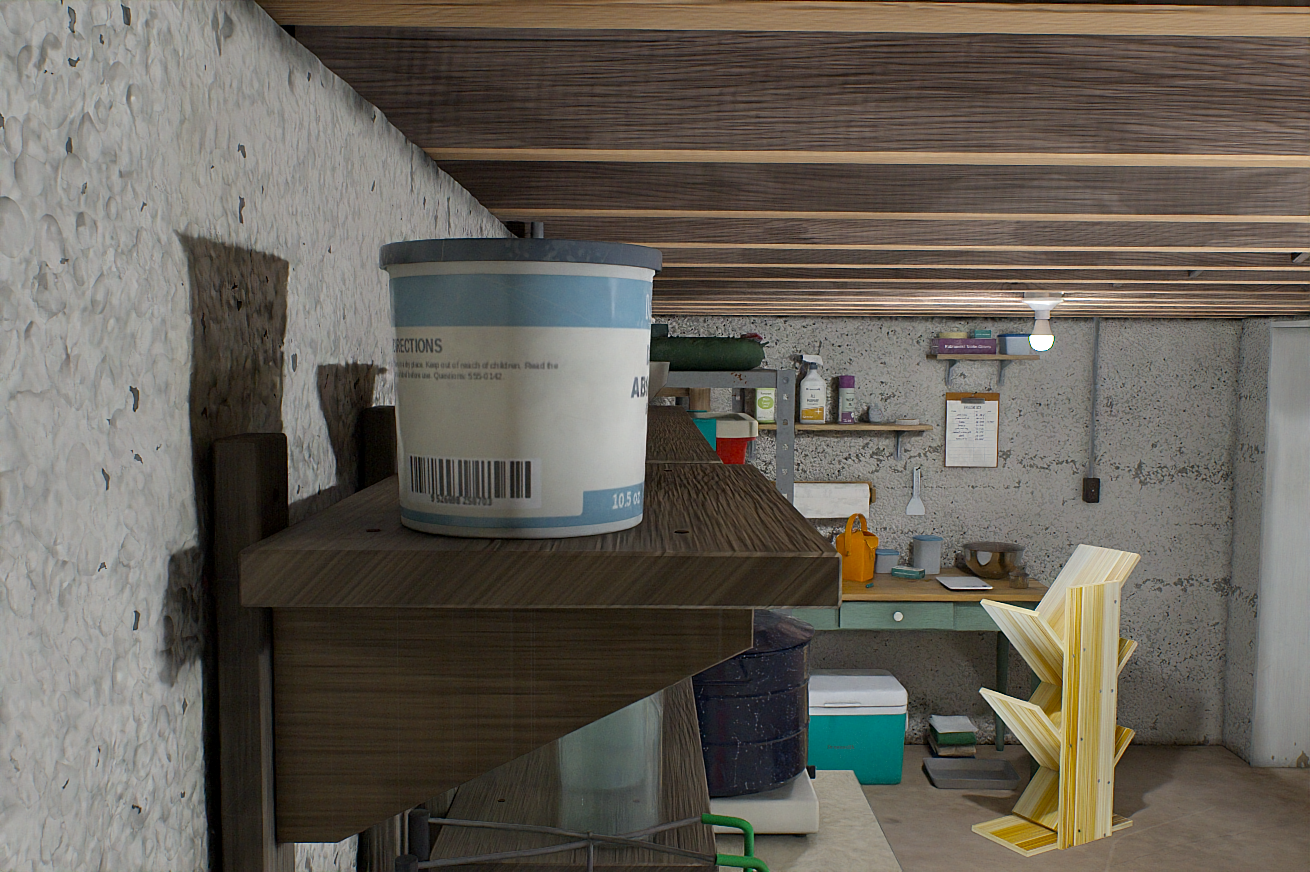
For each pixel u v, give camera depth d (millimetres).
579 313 478
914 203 1352
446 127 942
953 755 4900
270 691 498
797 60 940
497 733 502
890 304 4189
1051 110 944
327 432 674
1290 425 4821
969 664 5163
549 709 501
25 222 345
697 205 1349
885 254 2154
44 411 358
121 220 407
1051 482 5109
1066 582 4342
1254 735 4921
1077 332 5062
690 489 663
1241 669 5044
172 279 449
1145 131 946
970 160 965
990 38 940
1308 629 4888
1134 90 944
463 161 1342
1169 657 5175
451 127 942
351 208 713
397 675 499
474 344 474
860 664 5163
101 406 398
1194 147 947
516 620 498
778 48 939
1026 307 4196
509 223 1750
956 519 5112
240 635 487
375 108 759
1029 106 944
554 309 474
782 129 944
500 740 502
